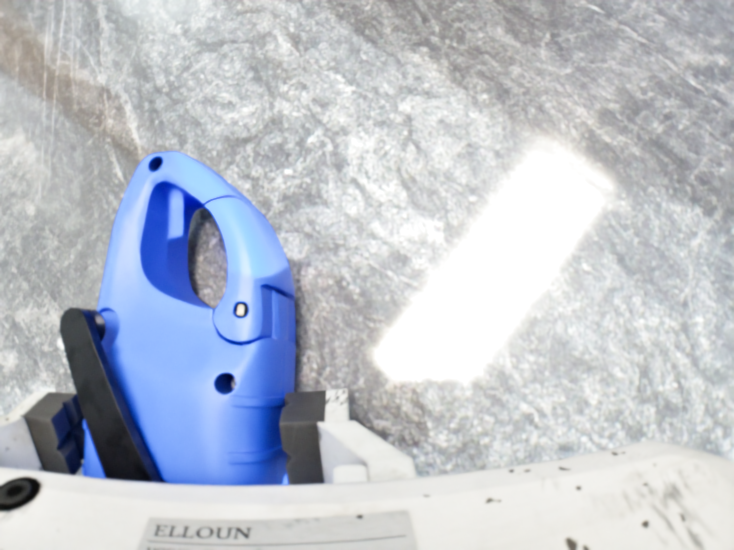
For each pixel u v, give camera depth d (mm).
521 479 61
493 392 117
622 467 60
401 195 134
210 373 97
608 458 63
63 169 164
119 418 90
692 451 59
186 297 121
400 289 128
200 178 113
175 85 161
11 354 151
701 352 108
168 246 125
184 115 156
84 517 52
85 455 99
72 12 191
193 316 105
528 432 113
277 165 144
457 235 128
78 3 192
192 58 162
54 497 55
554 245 122
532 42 137
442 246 128
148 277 111
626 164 123
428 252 129
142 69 167
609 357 113
